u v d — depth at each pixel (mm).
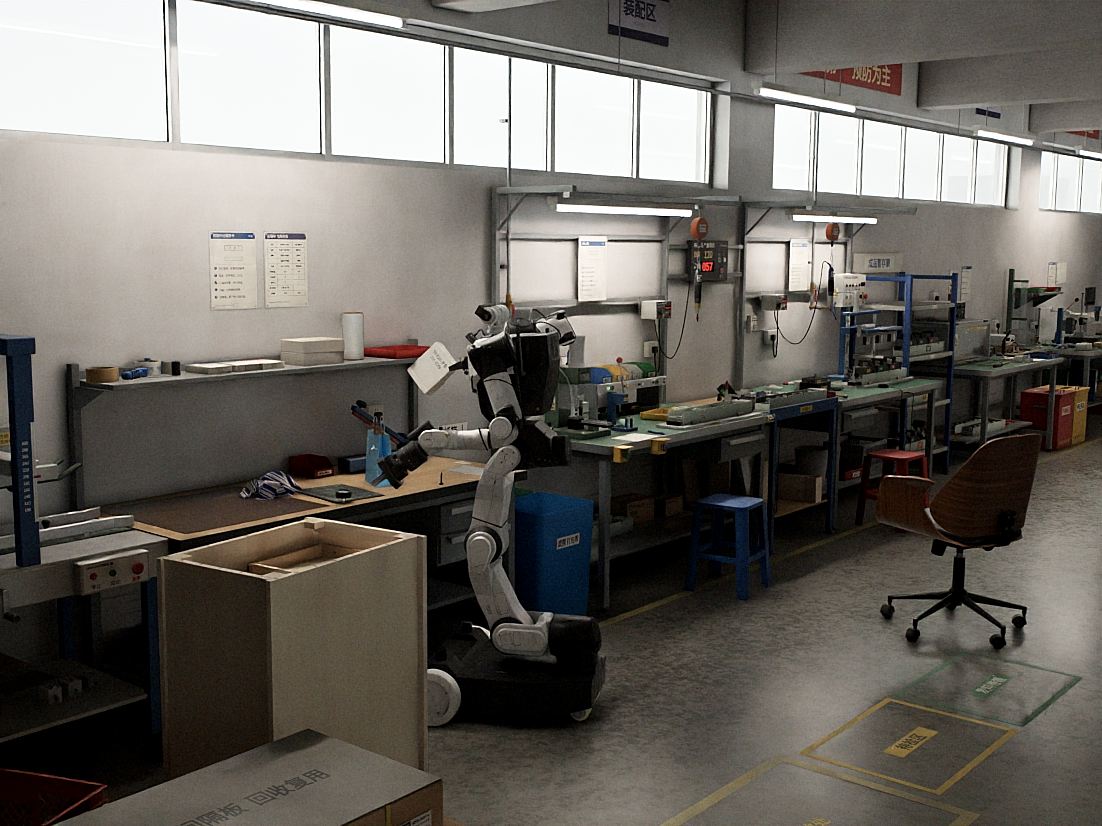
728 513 7143
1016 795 3960
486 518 4591
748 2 7640
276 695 3173
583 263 6597
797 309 8493
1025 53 9088
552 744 4335
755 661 5215
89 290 4502
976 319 10108
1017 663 5213
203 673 3305
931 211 10026
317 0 4561
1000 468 5333
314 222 5257
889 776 4094
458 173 5885
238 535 4246
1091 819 3798
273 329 5144
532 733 4431
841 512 8139
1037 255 11990
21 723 3872
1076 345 11257
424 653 3657
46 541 4049
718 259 7558
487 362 4284
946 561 6894
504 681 4469
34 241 4328
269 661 3154
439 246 5833
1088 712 4671
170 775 3420
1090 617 5871
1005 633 5394
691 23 7233
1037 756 4264
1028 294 11254
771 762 4196
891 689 4898
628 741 4366
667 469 7458
